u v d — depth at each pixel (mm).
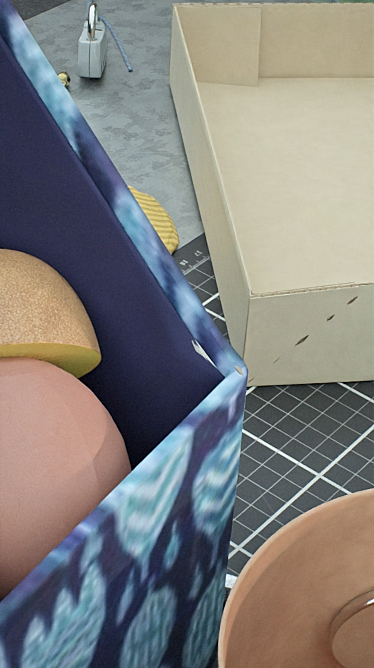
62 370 352
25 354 354
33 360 350
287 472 517
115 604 347
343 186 671
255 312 527
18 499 326
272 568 356
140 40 792
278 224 642
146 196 653
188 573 386
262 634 372
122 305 369
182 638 405
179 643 404
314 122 719
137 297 364
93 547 320
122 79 754
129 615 359
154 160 689
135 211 353
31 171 361
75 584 319
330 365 552
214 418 354
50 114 348
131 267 359
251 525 495
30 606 303
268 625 373
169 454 338
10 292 351
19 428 329
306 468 519
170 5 832
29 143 356
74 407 339
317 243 632
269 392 552
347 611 384
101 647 351
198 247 628
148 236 354
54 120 348
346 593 385
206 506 376
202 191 636
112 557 332
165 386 377
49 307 354
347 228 643
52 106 347
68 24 804
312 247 629
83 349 360
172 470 344
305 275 612
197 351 363
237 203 654
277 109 727
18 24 341
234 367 362
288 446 528
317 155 693
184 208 657
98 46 737
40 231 372
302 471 518
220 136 702
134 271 360
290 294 524
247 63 739
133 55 777
